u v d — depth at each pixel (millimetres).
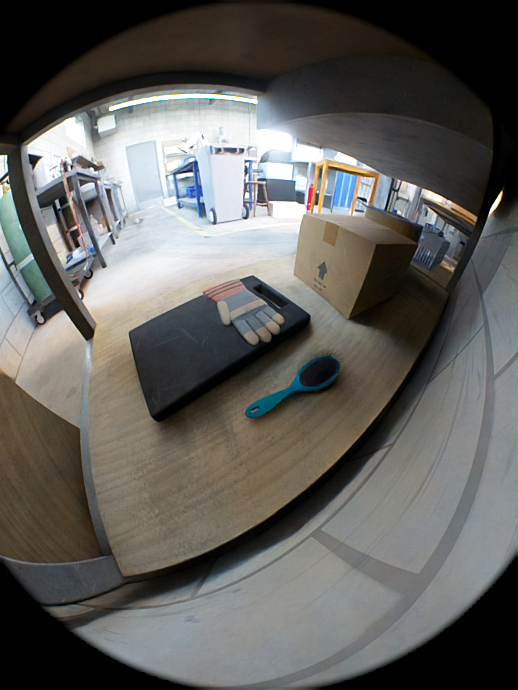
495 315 126
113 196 1961
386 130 170
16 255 392
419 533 54
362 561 70
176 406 287
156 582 163
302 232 498
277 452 264
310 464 250
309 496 349
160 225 2080
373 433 413
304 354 393
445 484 70
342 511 174
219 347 358
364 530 105
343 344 414
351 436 275
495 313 128
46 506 120
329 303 521
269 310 417
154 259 1207
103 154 2373
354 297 426
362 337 431
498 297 130
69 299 340
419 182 467
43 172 547
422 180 409
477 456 56
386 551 63
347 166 789
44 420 231
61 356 587
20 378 471
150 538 162
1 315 386
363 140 281
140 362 329
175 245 1389
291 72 148
